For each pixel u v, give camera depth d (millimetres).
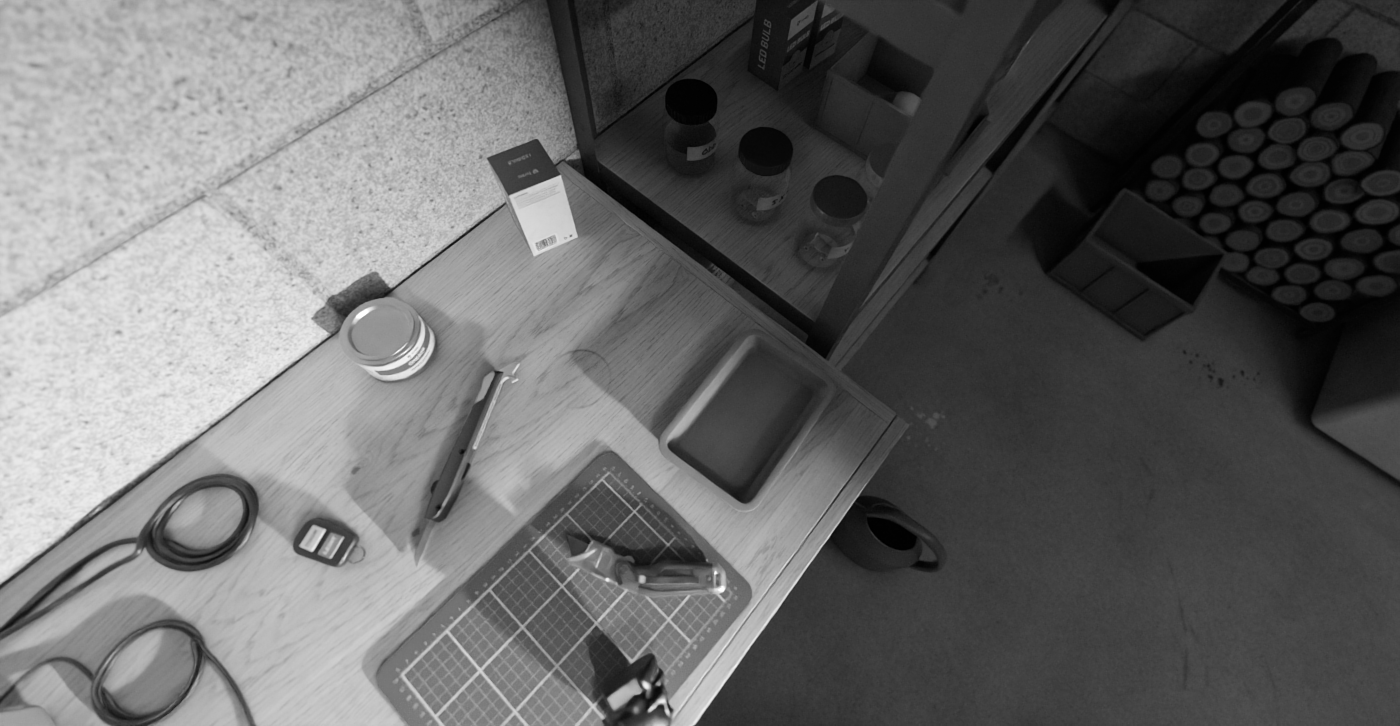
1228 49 1672
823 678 1349
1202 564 1525
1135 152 1965
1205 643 1444
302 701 510
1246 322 1855
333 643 530
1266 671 1428
